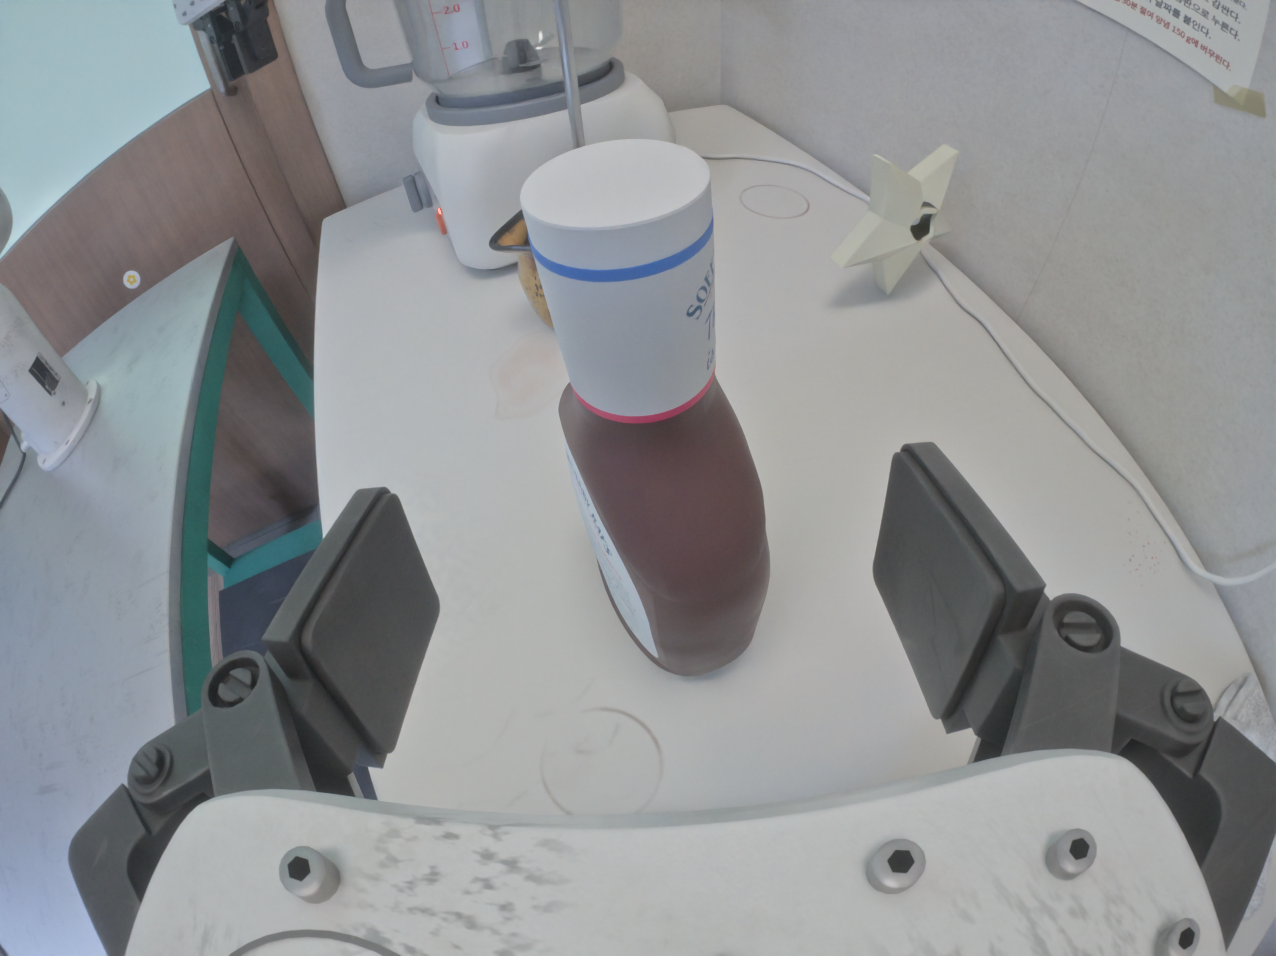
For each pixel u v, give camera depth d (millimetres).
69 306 522
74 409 358
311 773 62
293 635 61
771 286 442
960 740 245
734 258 465
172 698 234
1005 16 262
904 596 87
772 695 270
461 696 277
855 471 341
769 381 384
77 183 406
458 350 419
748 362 395
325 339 445
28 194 345
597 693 276
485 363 409
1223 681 221
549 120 377
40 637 244
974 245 441
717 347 405
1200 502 280
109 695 228
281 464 1053
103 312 578
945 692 71
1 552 291
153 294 494
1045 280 378
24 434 322
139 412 370
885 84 434
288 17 379
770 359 396
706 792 245
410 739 263
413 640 93
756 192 532
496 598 308
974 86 339
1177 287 249
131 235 529
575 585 310
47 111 282
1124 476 321
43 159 330
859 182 554
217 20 224
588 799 246
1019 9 246
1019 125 321
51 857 143
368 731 72
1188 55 137
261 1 211
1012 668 56
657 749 259
